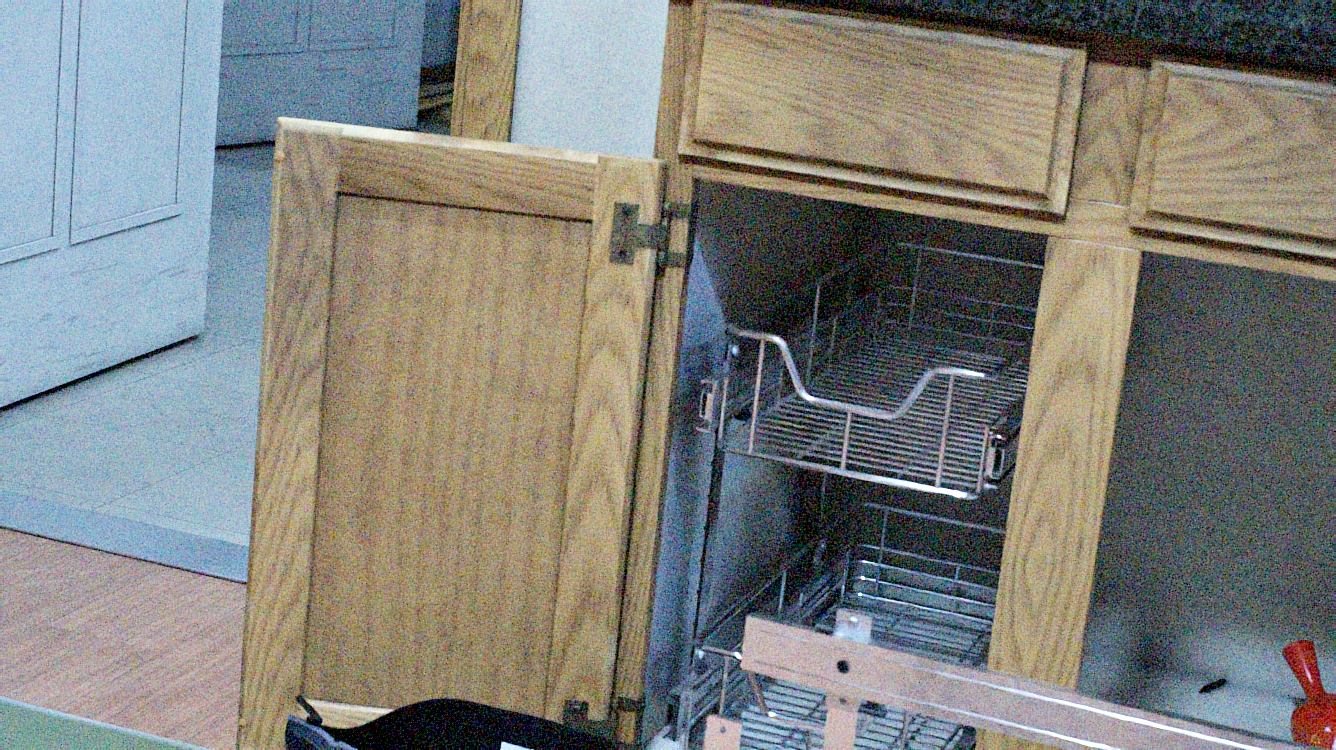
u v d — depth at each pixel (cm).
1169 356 260.2
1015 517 206.2
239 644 285.9
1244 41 189.0
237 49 600.9
